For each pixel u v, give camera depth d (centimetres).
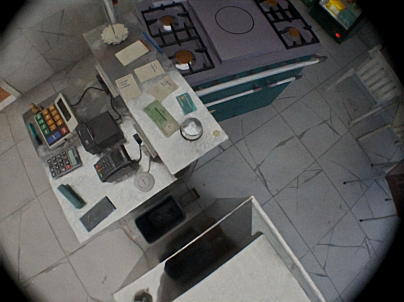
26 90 184.8
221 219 86.0
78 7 150.0
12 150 170.1
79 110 95.4
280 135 188.8
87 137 83.1
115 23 78.5
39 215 157.3
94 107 96.2
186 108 72.4
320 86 207.2
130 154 91.2
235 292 41.1
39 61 168.9
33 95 185.7
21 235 151.5
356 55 225.4
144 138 76.2
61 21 151.0
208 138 70.0
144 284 77.4
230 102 143.2
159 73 75.6
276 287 41.6
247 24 103.7
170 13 109.4
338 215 171.7
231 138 185.2
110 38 76.1
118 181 87.7
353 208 174.1
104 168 78.1
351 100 205.7
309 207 172.4
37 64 170.0
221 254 49.9
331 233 167.1
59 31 157.6
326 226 168.6
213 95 121.7
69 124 88.5
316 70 212.7
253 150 183.4
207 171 175.9
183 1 109.7
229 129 187.4
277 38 102.4
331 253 162.4
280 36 105.7
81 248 153.2
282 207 171.2
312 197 174.9
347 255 162.2
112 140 87.7
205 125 71.2
